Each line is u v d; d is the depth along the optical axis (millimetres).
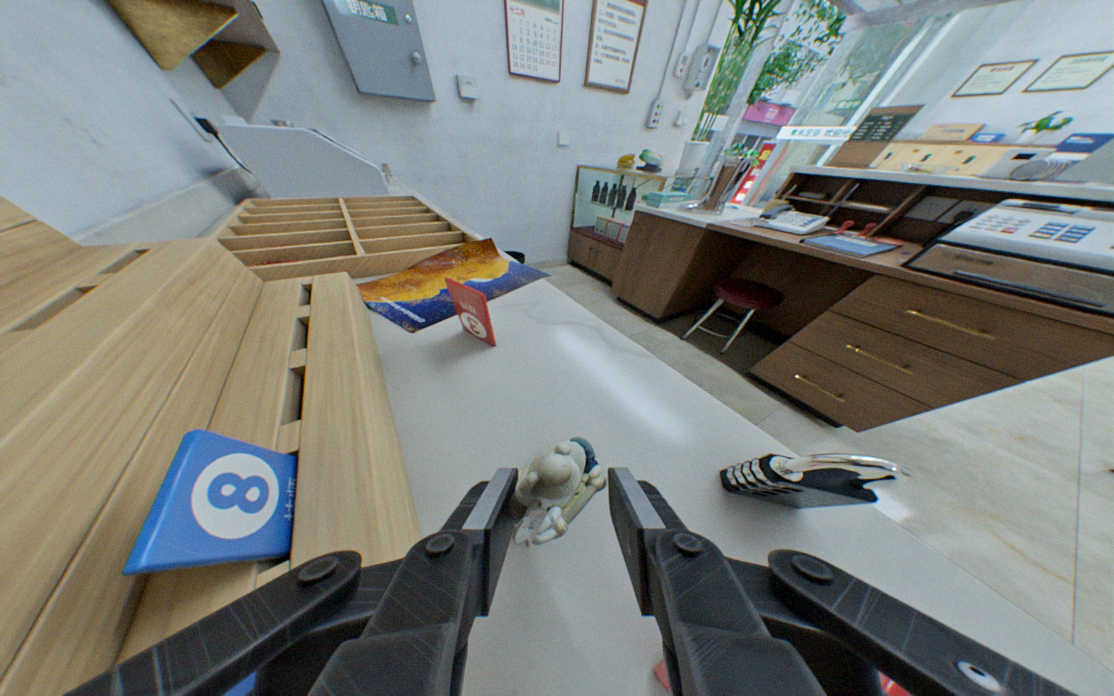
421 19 1034
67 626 63
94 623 67
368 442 116
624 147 1847
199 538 66
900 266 739
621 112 1659
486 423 166
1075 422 1193
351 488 101
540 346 231
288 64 968
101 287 130
